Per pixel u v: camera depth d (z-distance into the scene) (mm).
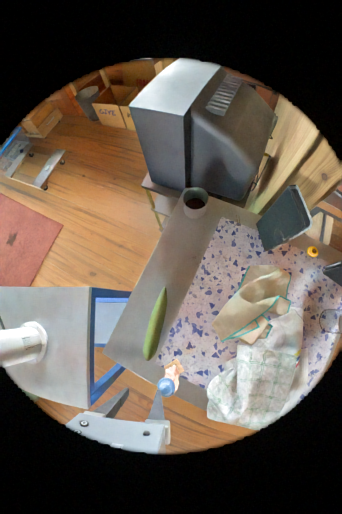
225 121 407
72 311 471
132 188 1455
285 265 425
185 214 489
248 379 349
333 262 410
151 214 1374
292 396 343
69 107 1717
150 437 115
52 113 1634
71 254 1374
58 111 1686
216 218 478
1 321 448
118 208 1424
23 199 1600
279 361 353
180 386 388
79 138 1706
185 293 439
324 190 306
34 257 1408
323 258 416
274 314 401
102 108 1473
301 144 295
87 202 1478
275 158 547
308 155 262
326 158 243
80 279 1313
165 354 409
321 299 393
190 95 386
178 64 440
